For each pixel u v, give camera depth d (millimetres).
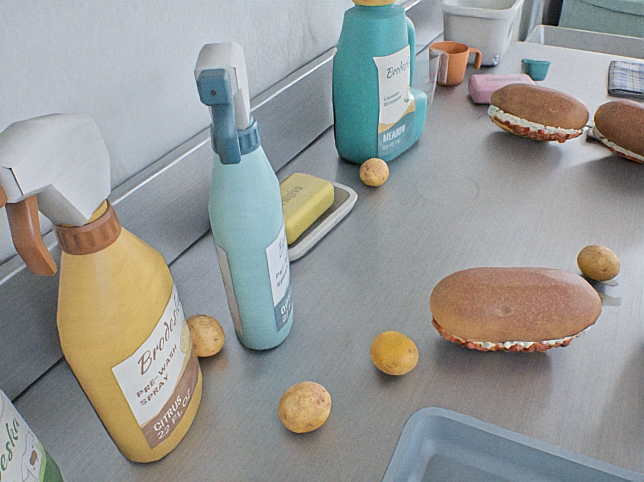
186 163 538
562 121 695
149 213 511
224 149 336
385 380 435
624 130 658
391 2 597
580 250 555
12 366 417
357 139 680
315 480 369
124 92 468
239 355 462
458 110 840
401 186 668
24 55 376
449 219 608
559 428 392
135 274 316
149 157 519
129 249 314
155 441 368
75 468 381
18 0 359
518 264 542
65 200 262
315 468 376
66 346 304
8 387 419
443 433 378
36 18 375
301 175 626
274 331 451
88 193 280
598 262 497
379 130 663
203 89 291
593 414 399
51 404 427
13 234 247
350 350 462
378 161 656
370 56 610
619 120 661
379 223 608
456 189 657
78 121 267
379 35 601
